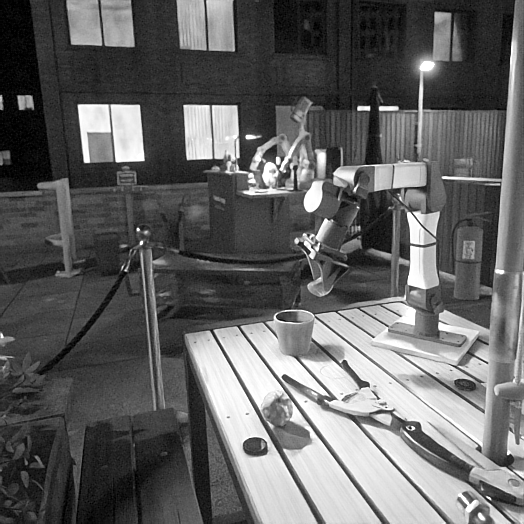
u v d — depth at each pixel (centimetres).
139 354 303.3
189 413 142.4
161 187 695.5
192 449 144.1
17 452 67.5
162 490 113.9
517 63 63.6
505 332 70.7
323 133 768.0
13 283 495.8
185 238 724.5
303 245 104.2
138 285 467.5
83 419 228.4
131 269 543.3
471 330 127.2
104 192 673.4
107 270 513.0
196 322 359.5
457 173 843.4
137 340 327.1
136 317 375.3
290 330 115.1
